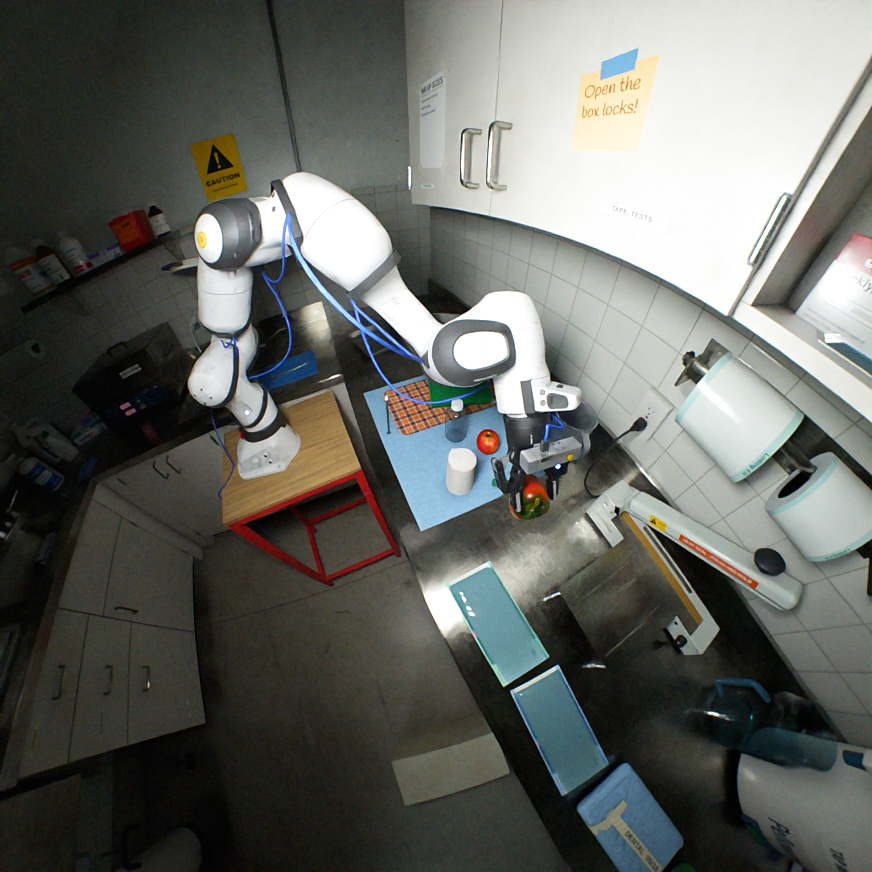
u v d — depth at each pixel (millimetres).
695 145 106
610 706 355
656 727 308
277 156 689
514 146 259
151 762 540
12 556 413
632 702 352
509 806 617
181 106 398
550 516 646
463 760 606
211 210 216
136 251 554
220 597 1189
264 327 1205
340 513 1593
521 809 603
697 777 224
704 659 374
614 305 549
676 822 183
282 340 1215
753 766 187
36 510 530
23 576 428
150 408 881
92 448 765
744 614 359
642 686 369
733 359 280
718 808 177
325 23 382
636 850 157
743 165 88
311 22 367
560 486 700
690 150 111
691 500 501
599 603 444
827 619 209
